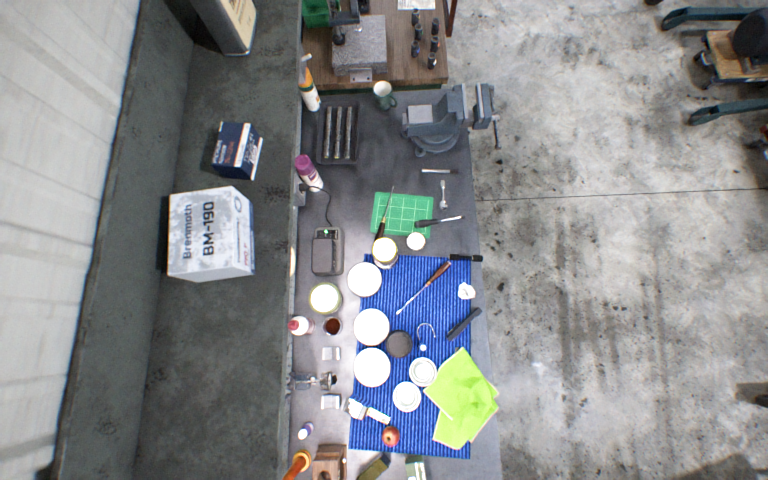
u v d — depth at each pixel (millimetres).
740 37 2179
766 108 2251
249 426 508
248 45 671
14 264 400
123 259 496
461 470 1127
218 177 615
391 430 1113
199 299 560
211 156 626
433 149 1403
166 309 558
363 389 1200
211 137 636
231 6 601
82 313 441
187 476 495
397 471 1135
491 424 1157
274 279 562
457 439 1132
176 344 543
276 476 490
